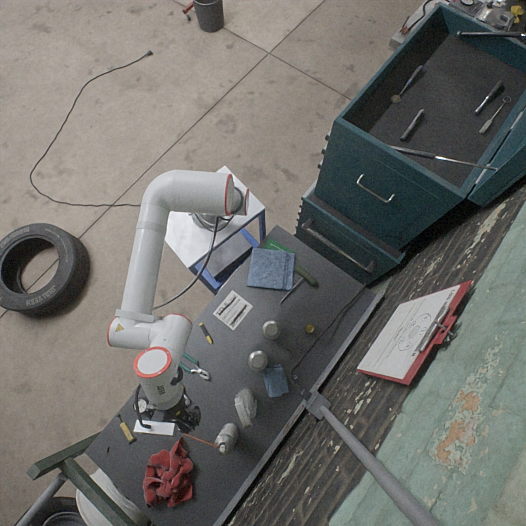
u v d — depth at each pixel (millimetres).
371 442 521
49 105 2690
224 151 2514
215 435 1104
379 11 2969
